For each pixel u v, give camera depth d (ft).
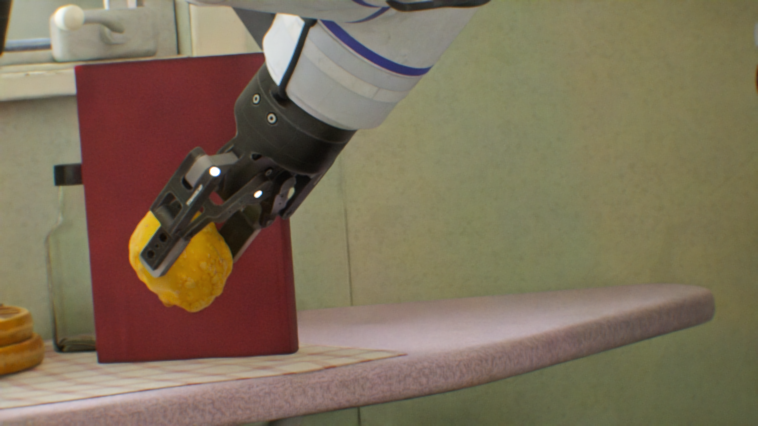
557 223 6.929
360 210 6.602
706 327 7.211
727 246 7.240
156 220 4.880
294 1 4.117
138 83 5.292
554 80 6.906
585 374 6.997
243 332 5.309
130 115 5.302
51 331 6.162
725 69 7.212
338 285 6.576
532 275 6.893
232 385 4.922
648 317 5.845
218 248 4.921
